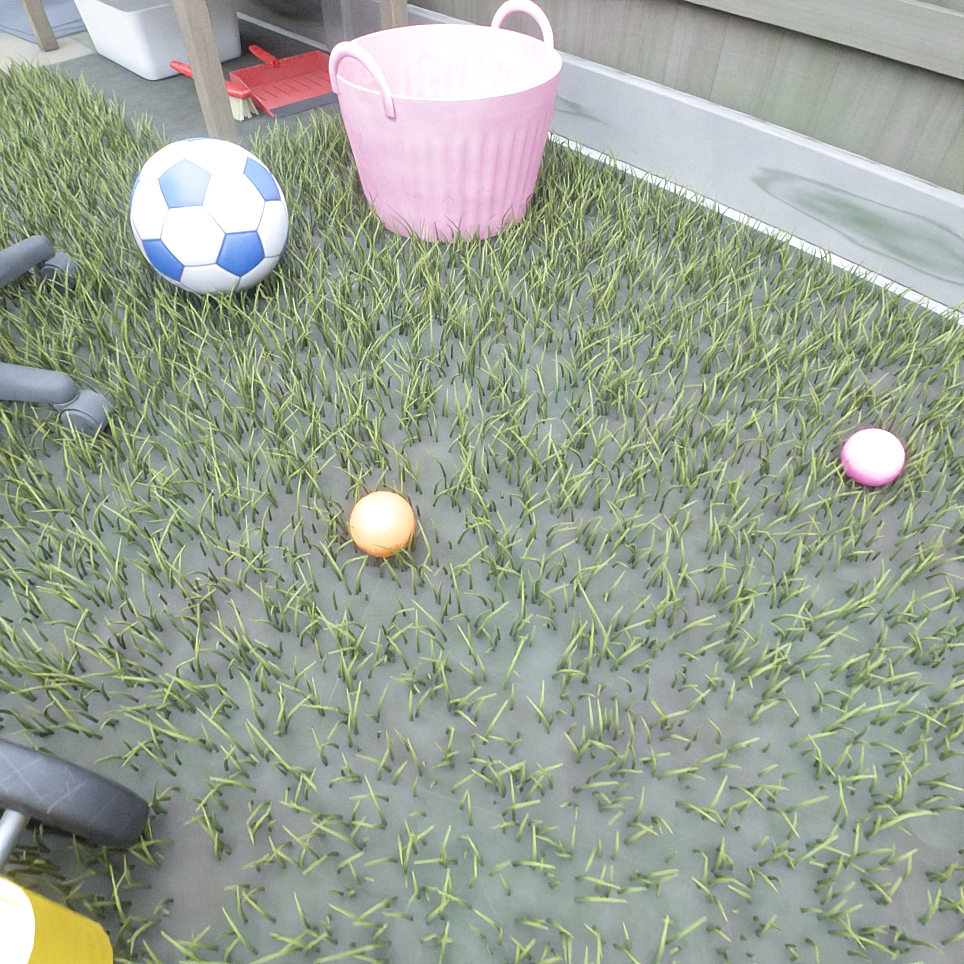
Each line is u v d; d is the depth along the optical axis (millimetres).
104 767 544
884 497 710
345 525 714
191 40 1109
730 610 650
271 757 555
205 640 624
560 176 1253
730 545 704
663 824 525
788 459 786
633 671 608
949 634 637
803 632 621
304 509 727
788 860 485
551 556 664
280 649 611
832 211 1053
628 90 1199
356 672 593
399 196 1019
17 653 609
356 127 969
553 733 573
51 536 644
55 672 598
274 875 496
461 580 672
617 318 932
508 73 1123
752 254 1058
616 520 724
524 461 777
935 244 965
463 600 657
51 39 1749
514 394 833
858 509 738
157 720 572
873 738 570
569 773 551
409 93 1157
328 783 542
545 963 437
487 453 785
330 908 483
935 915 480
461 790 541
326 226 1119
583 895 491
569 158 1220
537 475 748
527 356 901
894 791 541
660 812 531
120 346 907
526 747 565
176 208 817
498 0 1317
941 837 516
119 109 1382
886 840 516
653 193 1216
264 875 496
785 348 864
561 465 718
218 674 602
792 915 482
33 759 396
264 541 686
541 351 908
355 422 775
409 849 486
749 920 480
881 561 693
